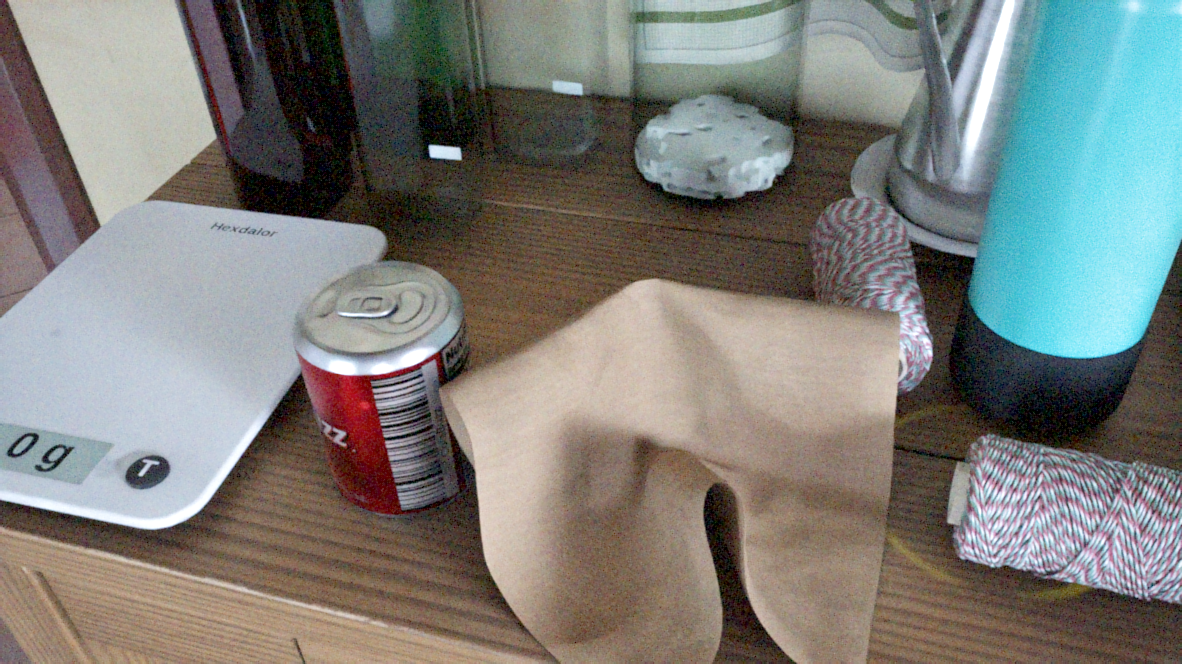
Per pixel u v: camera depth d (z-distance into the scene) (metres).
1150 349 0.500
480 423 0.380
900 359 0.455
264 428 0.483
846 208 0.519
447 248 0.590
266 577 0.417
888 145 0.622
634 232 0.595
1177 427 0.459
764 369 0.418
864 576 0.403
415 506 0.430
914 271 0.502
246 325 0.514
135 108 0.879
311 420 0.486
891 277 0.473
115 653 0.581
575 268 0.570
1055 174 0.382
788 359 0.414
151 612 0.506
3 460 0.448
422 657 0.404
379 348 0.384
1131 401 0.473
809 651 0.374
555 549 0.415
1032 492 0.375
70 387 0.484
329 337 0.390
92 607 0.523
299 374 0.512
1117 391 0.442
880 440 0.426
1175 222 0.386
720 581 0.406
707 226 0.596
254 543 0.431
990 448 0.390
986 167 0.525
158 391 0.479
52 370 0.494
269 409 0.469
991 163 0.523
